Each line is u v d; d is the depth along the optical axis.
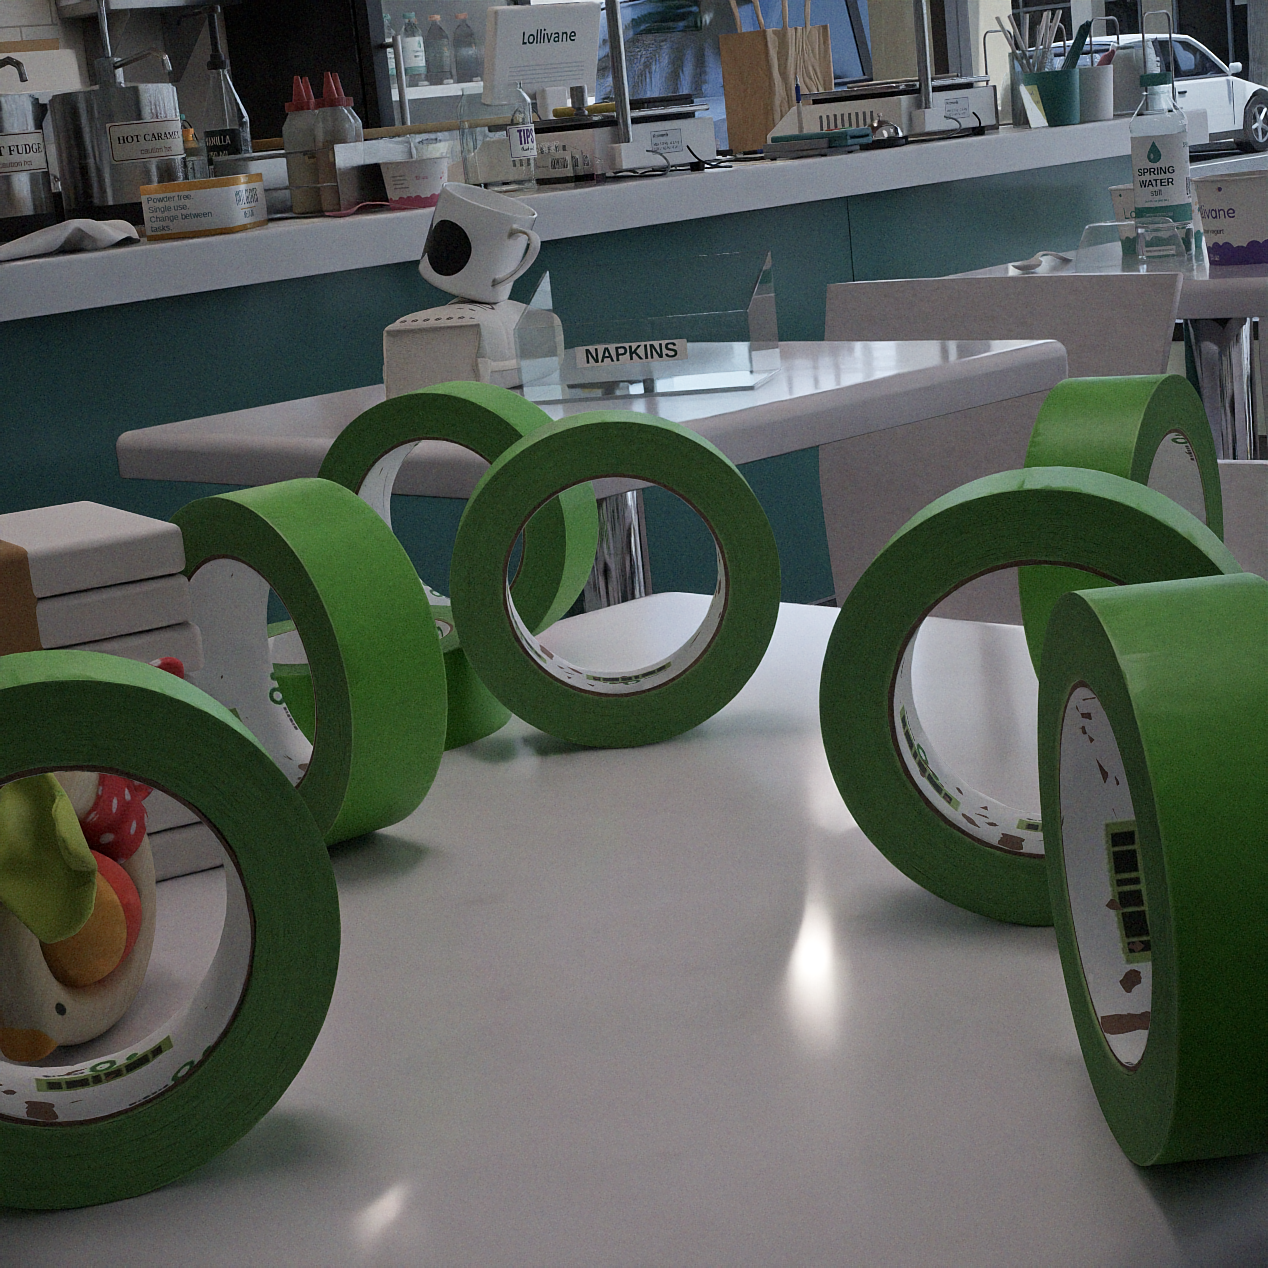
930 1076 0.556
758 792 0.799
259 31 6.841
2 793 0.603
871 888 0.691
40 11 6.554
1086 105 4.872
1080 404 0.808
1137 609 0.477
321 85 6.709
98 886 0.621
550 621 1.030
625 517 2.070
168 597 0.756
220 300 3.472
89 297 3.191
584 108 4.065
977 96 4.678
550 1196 0.514
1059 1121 0.525
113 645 0.749
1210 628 0.468
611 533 2.067
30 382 3.263
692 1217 0.497
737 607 0.864
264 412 2.130
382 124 6.581
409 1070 0.591
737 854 0.735
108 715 0.515
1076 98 4.796
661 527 4.149
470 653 0.864
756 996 0.617
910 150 4.377
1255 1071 0.453
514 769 0.859
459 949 0.675
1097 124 4.786
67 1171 0.529
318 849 0.533
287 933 0.534
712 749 0.858
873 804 0.649
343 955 0.680
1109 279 2.392
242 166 3.912
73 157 3.757
